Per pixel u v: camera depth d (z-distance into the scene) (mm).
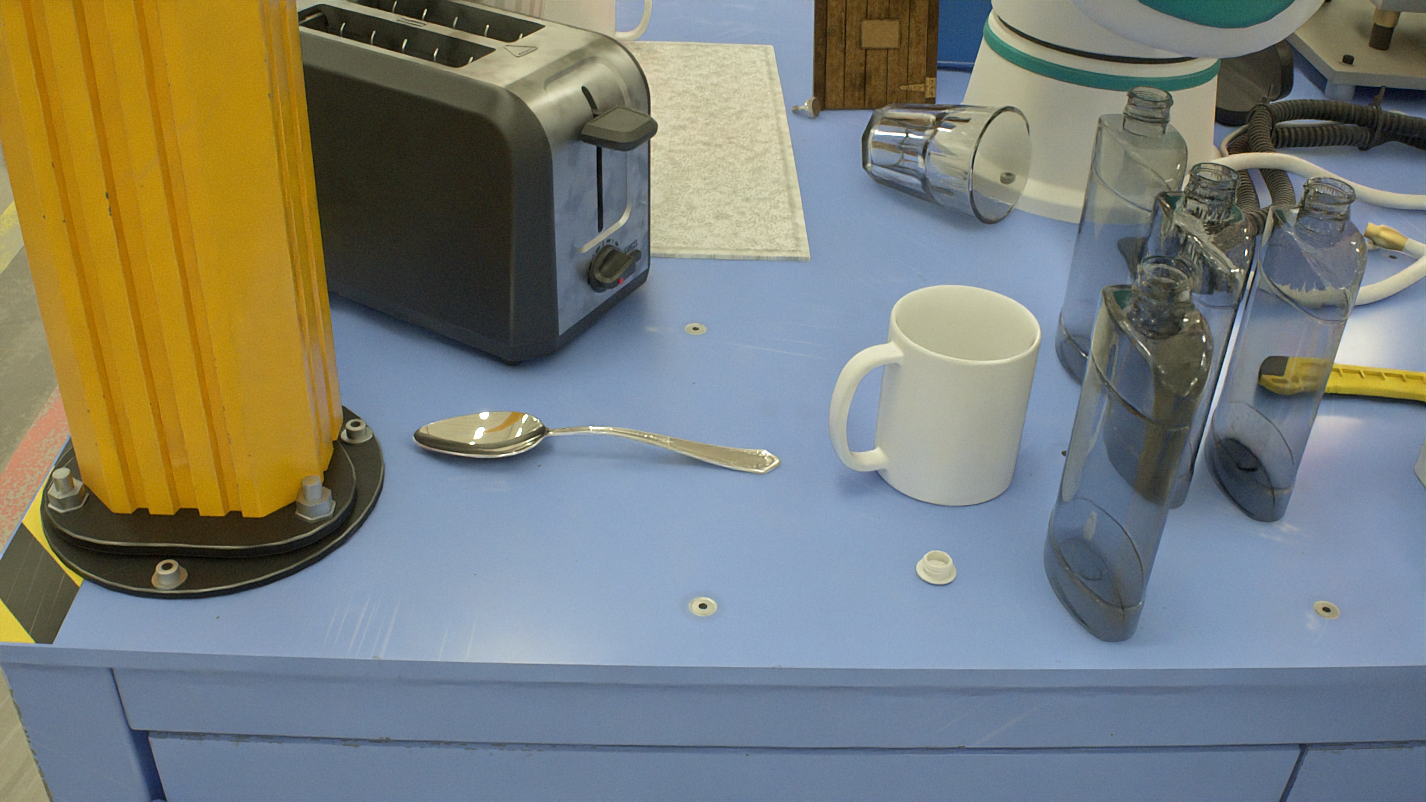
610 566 726
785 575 726
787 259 1006
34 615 672
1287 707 714
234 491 716
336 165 859
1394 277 999
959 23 1311
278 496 723
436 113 801
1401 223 1110
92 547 701
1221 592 726
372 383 856
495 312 845
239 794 734
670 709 702
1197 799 753
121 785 729
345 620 683
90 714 699
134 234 634
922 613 706
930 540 754
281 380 693
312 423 720
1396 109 1325
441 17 917
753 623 695
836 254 1018
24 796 1567
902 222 1065
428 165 821
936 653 682
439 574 715
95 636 664
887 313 951
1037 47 1060
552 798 738
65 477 708
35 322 2428
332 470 756
